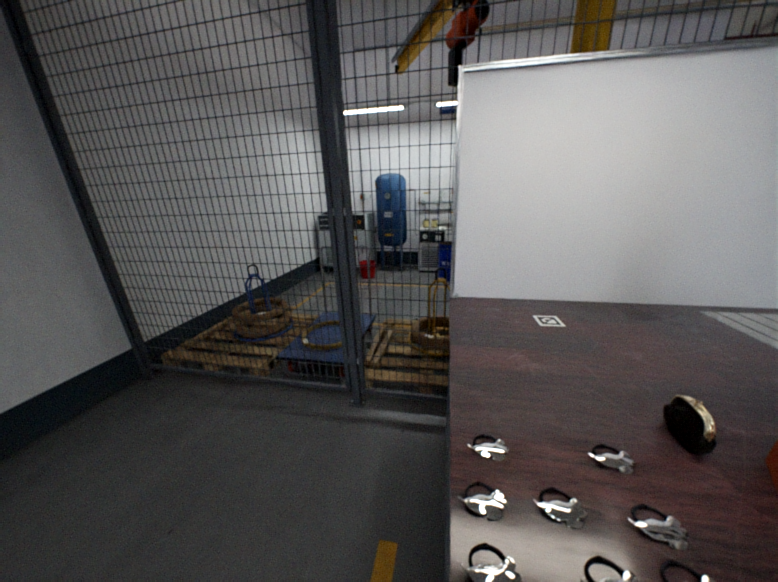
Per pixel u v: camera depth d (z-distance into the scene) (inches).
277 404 76.03
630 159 40.59
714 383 27.43
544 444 21.52
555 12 155.95
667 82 36.89
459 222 48.10
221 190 118.23
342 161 54.46
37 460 60.48
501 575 13.87
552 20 157.39
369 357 84.68
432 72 177.05
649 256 44.48
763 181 38.52
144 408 75.61
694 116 37.56
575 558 14.69
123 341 83.92
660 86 37.17
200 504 51.21
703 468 19.13
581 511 16.65
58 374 69.52
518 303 48.78
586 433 22.35
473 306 48.07
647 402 25.34
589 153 41.28
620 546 15.10
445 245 170.70
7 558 43.27
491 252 48.84
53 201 67.42
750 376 28.22
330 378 86.35
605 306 46.44
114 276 76.71
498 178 44.67
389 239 193.80
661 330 38.06
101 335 78.34
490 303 49.14
